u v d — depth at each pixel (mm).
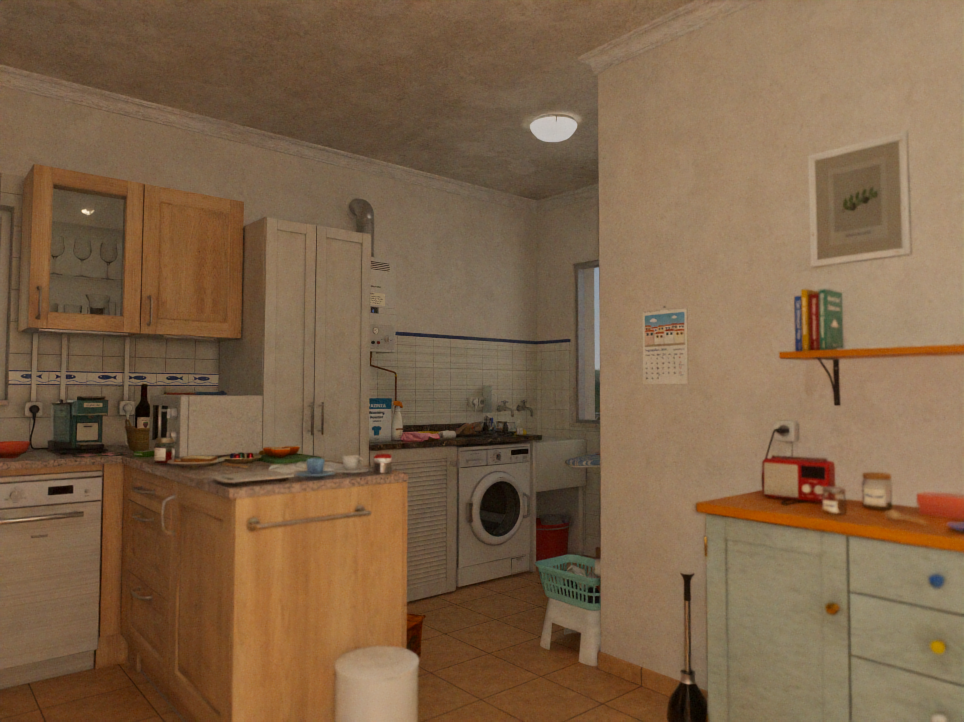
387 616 2294
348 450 3630
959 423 1973
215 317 3473
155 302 3284
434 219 4821
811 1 2339
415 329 4683
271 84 3354
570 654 3100
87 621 2829
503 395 5184
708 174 2622
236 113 3707
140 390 3532
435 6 2668
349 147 4228
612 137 2985
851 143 2226
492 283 5156
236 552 1973
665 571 2708
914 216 2079
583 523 5010
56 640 2755
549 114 3706
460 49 3006
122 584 2912
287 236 3447
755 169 2477
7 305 3261
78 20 2765
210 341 3773
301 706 2085
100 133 3458
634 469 2839
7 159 3197
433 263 4802
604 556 2942
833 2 2283
